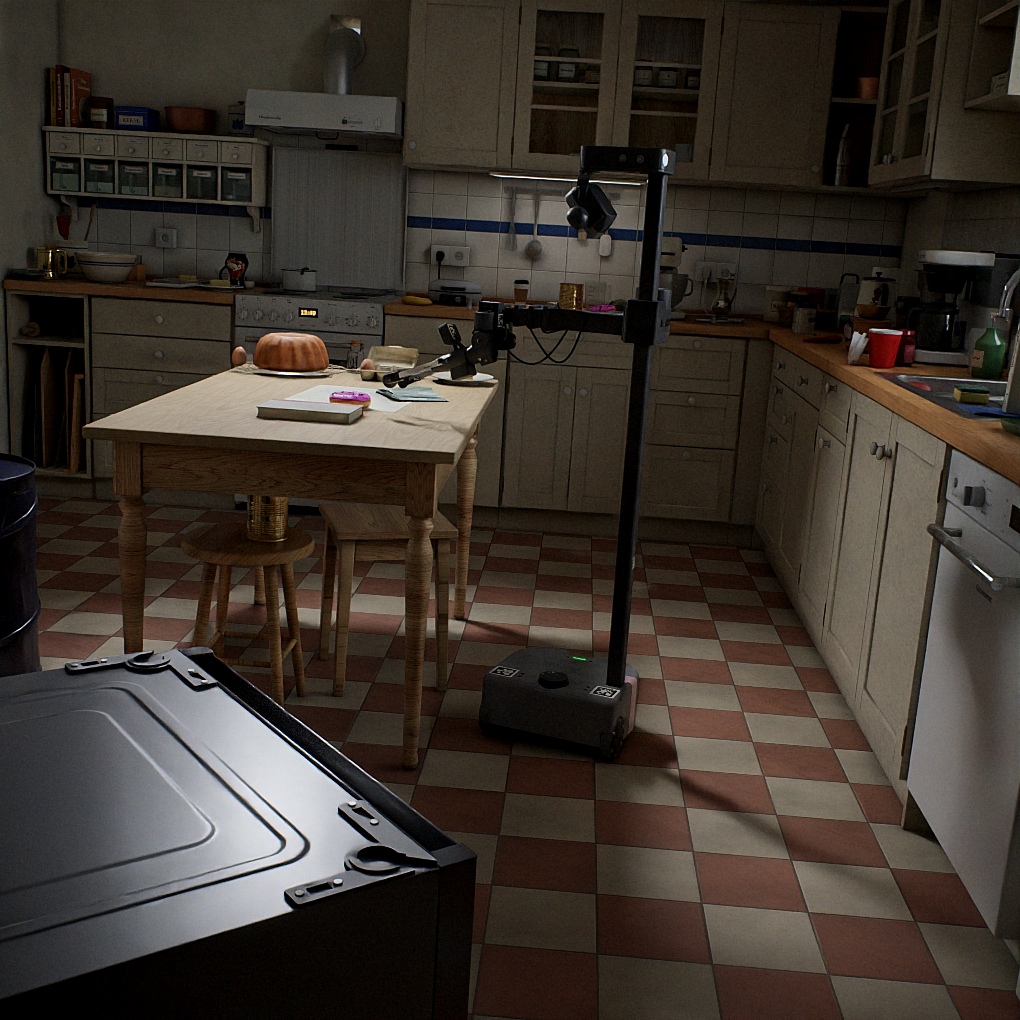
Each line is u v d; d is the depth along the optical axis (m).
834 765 2.993
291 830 1.575
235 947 1.361
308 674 3.377
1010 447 2.171
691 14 4.854
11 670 3.103
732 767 2.946
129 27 5.316
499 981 2.054
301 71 5.311
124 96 5.381
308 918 1.411
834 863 2.516
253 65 5.318
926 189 4.111
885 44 4.455
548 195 5.353
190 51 5.322
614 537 5.113
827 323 4.966
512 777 2.820
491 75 4.958
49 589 3.976
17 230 5.082
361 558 3.181
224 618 3.155
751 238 5.339
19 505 3.054
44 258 5.133
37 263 5.158
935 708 2.485
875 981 2.119
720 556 4.910
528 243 5.376
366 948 1.470
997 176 3.792
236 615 3.833
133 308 4.978
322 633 3.469
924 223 4.986
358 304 4.912
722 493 4.995
